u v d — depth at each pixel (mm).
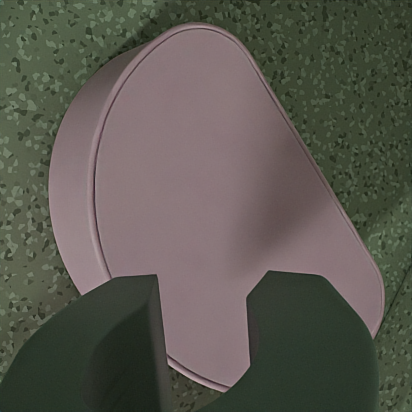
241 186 282
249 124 283
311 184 296
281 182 290
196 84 273
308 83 363
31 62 305
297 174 293
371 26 379
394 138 387
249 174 283
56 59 309
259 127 285
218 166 278
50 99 308
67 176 282
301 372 146
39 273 308
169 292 270
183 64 270
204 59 274
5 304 302
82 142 271
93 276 277
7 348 303
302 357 151
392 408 348
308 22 363
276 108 288
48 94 308
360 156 378
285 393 140
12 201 303
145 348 186
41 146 307
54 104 309
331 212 300
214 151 277
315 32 364
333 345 155
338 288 303
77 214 272
